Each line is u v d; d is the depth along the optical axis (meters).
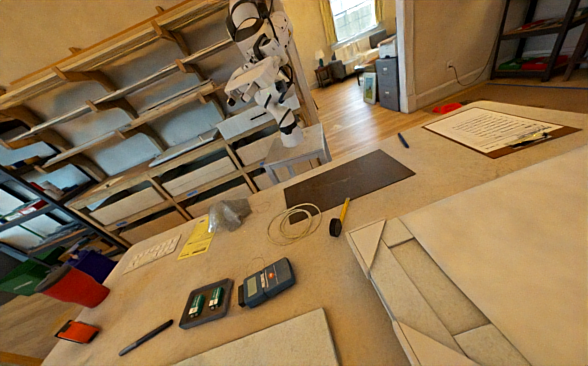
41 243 2.181
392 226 0.409
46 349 1.595
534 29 1.944
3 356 1.108
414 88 2.381
